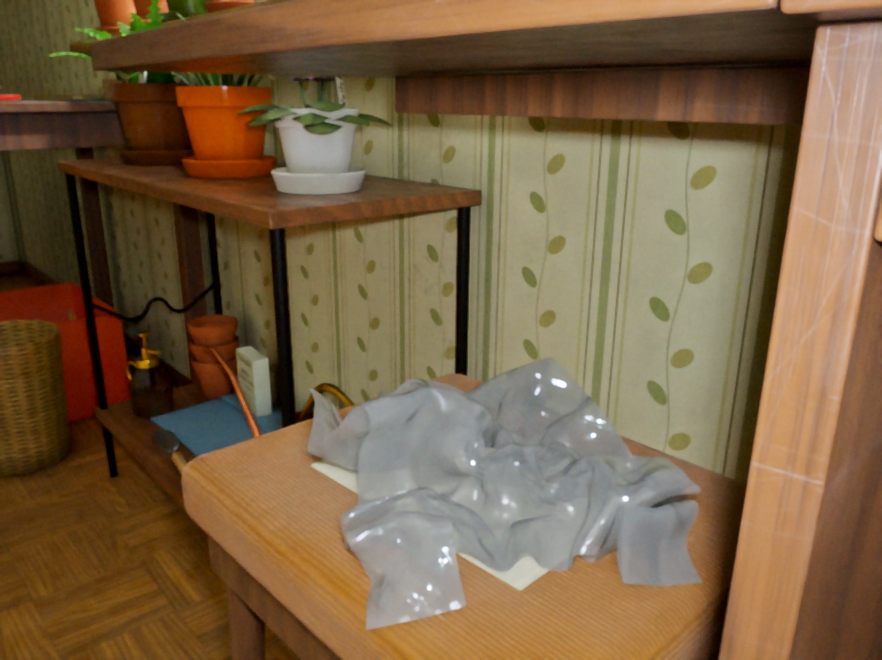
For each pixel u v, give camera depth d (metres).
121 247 2.017
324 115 0.783
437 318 0.996
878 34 0.154
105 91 1.454
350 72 0.546
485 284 0.909
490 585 0.402
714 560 0.425
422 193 0.826
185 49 0.387
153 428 1.308
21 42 2.443
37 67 2.343
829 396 0.178
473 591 0.397
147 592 1.097
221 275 1.526
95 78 1.911
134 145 1.167
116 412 1.374
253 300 1.431
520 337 0.880
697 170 0.661
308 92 1.132
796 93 0.348
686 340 0.705
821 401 0.180
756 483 0.198
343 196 0.795
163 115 1.145
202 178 0.971
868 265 0.167
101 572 1.142
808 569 0.193
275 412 1.362
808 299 0.177
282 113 0.756
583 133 0.750
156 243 1.793
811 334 0.178
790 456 0.189
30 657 0.963
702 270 0.678
